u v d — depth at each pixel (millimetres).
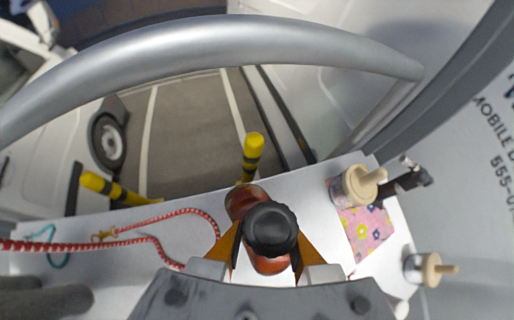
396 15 276
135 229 225
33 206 336
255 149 787
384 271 216
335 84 685
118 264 184
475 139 158
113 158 1374
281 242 69
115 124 1471
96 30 4955
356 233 261
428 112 196
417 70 149
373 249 242
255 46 89
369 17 372
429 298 223
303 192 302
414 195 376
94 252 180
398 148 290
